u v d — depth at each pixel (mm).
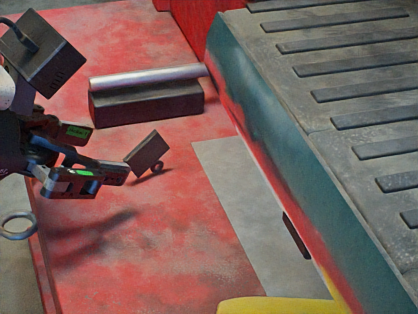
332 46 521
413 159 436
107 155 954
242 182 920
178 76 997
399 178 420
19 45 757
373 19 551
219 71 561
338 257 420
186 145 971
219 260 828
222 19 551
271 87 490
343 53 518
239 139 981
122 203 890
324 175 431
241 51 524
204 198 899
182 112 1011
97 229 858
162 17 1206
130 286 798
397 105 475
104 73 1087
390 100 479
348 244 409
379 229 395
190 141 977
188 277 809
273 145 485
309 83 490
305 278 810
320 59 511
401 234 392
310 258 532
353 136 451
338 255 420
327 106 472
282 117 474
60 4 2344
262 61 509
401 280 371
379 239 391
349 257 408
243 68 521
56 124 866
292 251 839
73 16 1204
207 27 1049
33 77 734
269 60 509
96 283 800
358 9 563
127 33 1168
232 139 981
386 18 553
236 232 858
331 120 460
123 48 1137
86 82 1070
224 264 824
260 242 848
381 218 400
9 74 760
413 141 445
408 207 407
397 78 493
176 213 880
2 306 1472
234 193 906
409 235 391
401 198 412
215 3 1003
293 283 804
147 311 774
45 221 866
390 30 538
